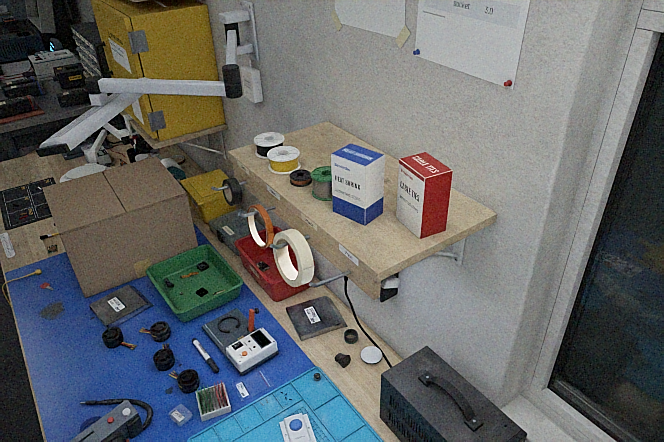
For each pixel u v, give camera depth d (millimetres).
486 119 802
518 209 811
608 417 958
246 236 1588
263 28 1303
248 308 1446
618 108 701
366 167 771
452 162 899
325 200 897
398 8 877
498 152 805
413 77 907
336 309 1423
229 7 1425
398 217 839
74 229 1388
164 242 1563
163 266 1550
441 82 855
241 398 1196
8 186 2084
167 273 1565
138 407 1183
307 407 1167
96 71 2090
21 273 1607
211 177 1865
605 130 728
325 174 910
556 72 676
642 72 663
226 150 1848
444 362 1074
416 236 802
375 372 1249
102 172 1658
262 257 1637
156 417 1160
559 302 905
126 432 884
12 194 2022
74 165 2224
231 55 1123
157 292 1514
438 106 880
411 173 764
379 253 768
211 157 2021
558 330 929
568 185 773
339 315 1400
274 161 978
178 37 1533
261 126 1521
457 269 989
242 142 1692
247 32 1368
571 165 750
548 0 652
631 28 652
